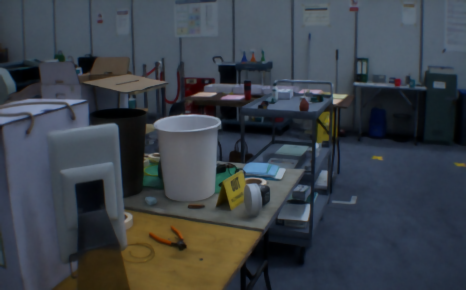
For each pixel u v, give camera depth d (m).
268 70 6.809
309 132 6.573
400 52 6.198
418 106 5.845
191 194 1.694
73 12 8.227
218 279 1.155
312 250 3.033
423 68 6.113
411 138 6.196
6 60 9.187
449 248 2.930
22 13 8.752
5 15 8.973
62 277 1.126
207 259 1.262
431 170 4.706
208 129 1.659
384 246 3.036
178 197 1.703
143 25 7.694
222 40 7.200
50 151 0.980
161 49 7.648
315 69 6.726
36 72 3.203
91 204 1.039
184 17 7.364
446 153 5.372
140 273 1.182
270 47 6.925
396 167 4.854
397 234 3.210
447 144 5.763
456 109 6.032
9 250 0.972
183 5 7.330
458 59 5.892
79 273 1.010
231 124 7.304
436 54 6.003
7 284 1.003
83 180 1.020
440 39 5.940
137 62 7.879
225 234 1.423
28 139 0.986
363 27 6.333
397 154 5.379
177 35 7.475
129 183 1.749
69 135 0.997
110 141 1.052
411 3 5.997
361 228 3.347
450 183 4.263
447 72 5.643
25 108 1.106
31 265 1.006
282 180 1.938
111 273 1.055
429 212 3.578
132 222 1.494
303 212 2.988
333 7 6.442
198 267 1.218
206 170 1.698
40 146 1.030
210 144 1.685
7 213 0.948
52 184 0.996
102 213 1.055
